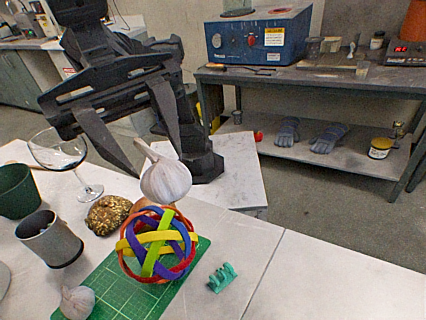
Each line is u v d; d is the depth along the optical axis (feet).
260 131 6.874
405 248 4.592
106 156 0.831
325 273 1.367
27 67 9.446
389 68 4.371
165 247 1.580
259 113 7.608
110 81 0.852
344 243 4.836
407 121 5.916
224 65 5.329
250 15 5.054
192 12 6.735
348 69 4.457
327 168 6.424
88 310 1.301
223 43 5.356
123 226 1.248
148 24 7.651
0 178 2.073
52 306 1.451
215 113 7.233
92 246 1.731
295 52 5.145
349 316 1.200
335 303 1.251
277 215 5.555
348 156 5.620
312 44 4.684
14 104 12.246
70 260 1.638
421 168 5.007
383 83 4.003
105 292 1.456
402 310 1.187
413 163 4.572
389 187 5.684
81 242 1.736
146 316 1.324
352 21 5.171
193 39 7.241
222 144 3.404
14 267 1.694
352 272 1.350
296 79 4.589
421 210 5.129
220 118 8.643
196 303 1.347
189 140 2.759
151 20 7.509
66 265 1.635
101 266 1.589
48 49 7.825
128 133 9.017
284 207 5.692
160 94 0.803
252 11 5.238
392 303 1.215
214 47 5.517
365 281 1.307
